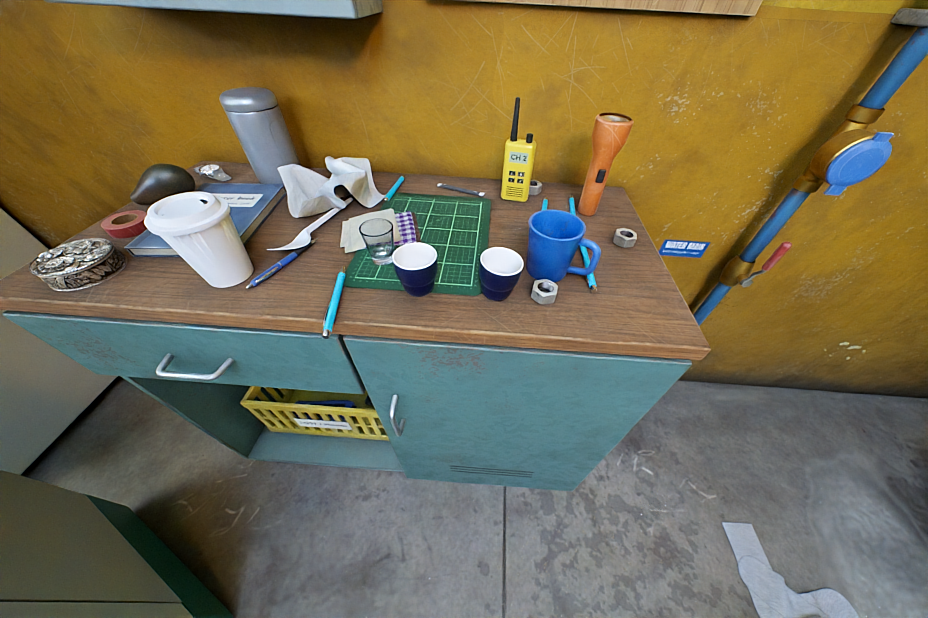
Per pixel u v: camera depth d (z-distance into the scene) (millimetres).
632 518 968
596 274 515
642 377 470
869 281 895
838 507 1009
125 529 797
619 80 597
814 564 906
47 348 996
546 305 462
